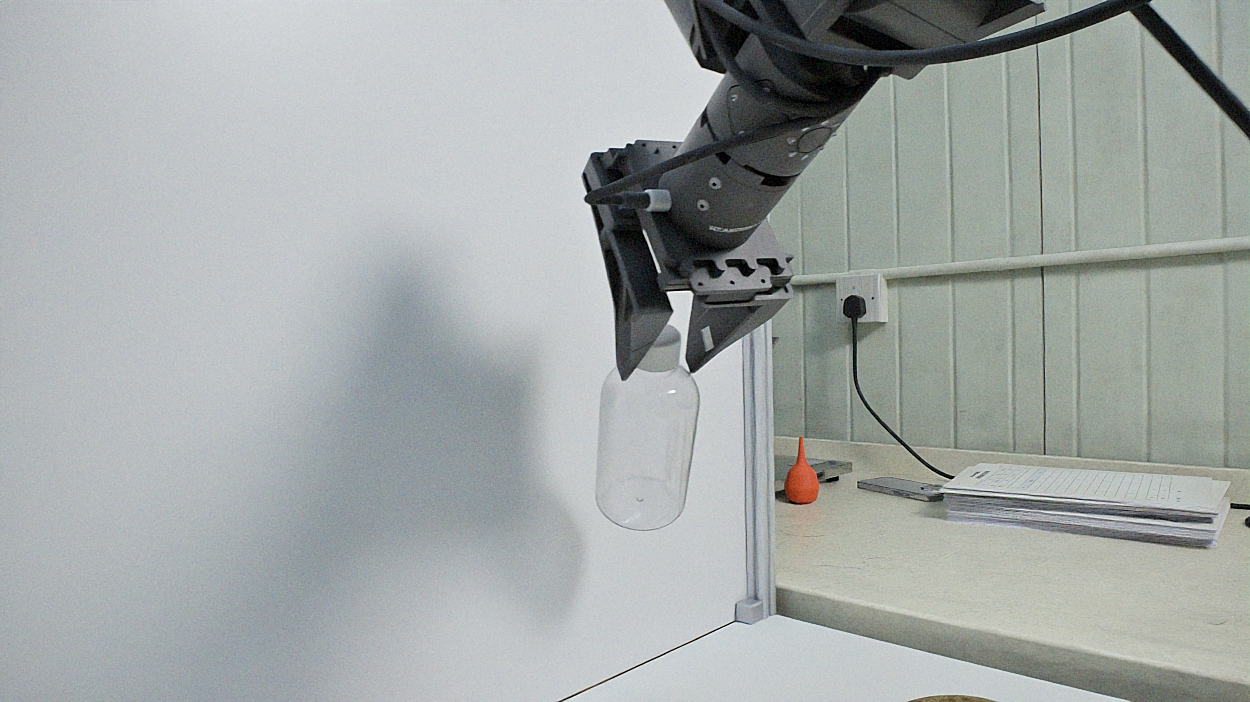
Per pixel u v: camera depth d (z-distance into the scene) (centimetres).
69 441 35.5
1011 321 127.1
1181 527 86.5
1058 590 73.8
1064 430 122.2
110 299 36.8
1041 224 123.7
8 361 33.8
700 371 69.6
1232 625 63.1
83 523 35.9
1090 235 118.9
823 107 32.6
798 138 34.6
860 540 94.5
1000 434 128.7
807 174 151.0
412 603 48.6
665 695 58.1
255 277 41.8
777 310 44.6
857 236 144.6
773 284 43.3
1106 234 117.4
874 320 139.3
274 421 42.5
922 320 136.9
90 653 36.0
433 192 49.8
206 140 39.9
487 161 52.9
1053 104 121.7
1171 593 71.6
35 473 34.5
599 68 60.6
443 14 50.3
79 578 35.8
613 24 61.7
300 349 43.6
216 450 40.3
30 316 34.4
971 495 102.1
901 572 81.2
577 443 58.8
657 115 65.5
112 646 36.7
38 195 34.6
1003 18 30.8
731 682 60.1
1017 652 63.5
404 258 48.3
